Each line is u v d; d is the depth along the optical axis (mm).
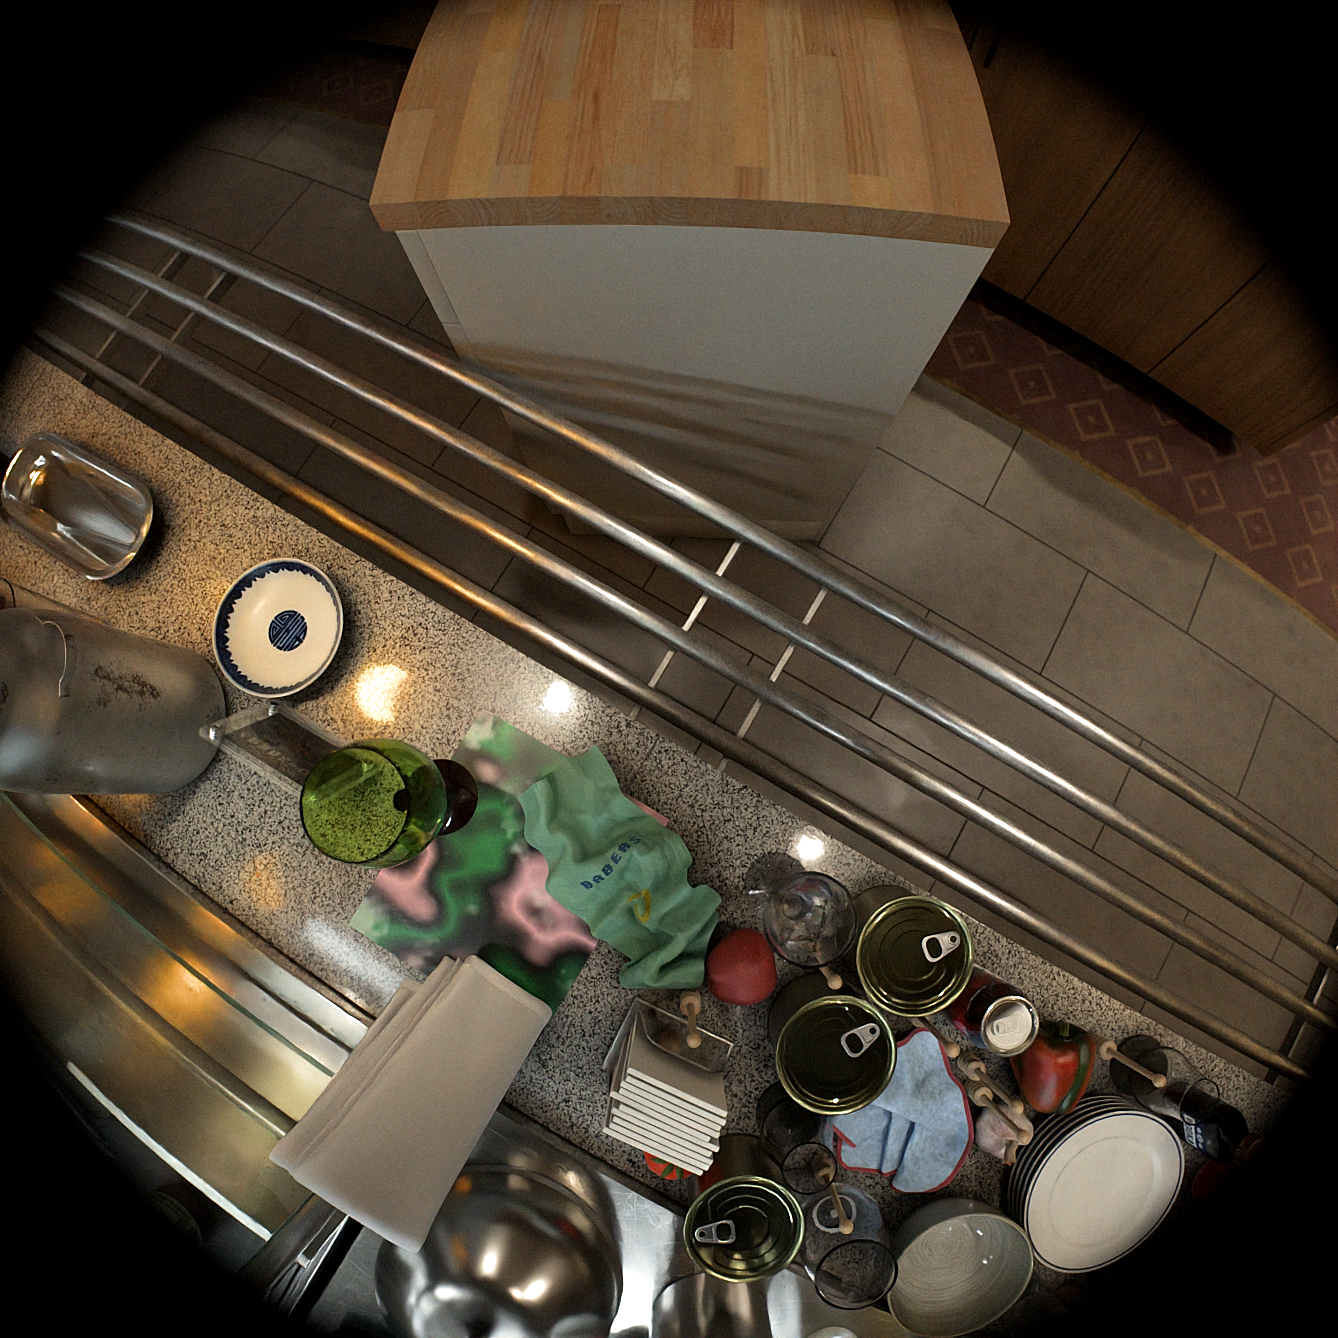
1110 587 1495
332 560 690
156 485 704
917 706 733
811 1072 547
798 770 1433
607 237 642
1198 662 1471
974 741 730
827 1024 552
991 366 1576
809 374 874
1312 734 1446
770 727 1446
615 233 637
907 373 858
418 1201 436
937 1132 606
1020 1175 579
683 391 927
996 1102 613
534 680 672
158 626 680
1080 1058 558
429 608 683
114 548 692
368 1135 456
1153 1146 558
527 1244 514
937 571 1498
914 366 841
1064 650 1473
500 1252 504
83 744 479
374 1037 539
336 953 632
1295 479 1544
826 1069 547
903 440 1545
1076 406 1563
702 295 728
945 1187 600
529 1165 586
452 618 681
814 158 596
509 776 657
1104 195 1135
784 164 594
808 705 732
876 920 565
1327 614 1491
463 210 603
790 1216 528
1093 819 1418
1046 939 698
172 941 612
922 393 1563
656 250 660
